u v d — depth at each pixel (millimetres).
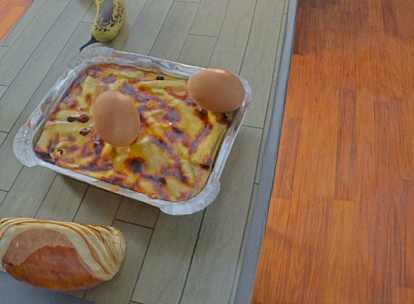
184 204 376
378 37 1859
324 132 1533
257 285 1176
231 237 390
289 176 1422
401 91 1627
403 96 1608
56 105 478
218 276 365
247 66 547
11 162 473
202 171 405
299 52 1838
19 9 2265
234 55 563
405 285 1111
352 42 1851
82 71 514
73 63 515
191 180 396
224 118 439
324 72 1742
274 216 1326
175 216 412
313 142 1508
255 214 405
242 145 463
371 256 1190
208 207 415
